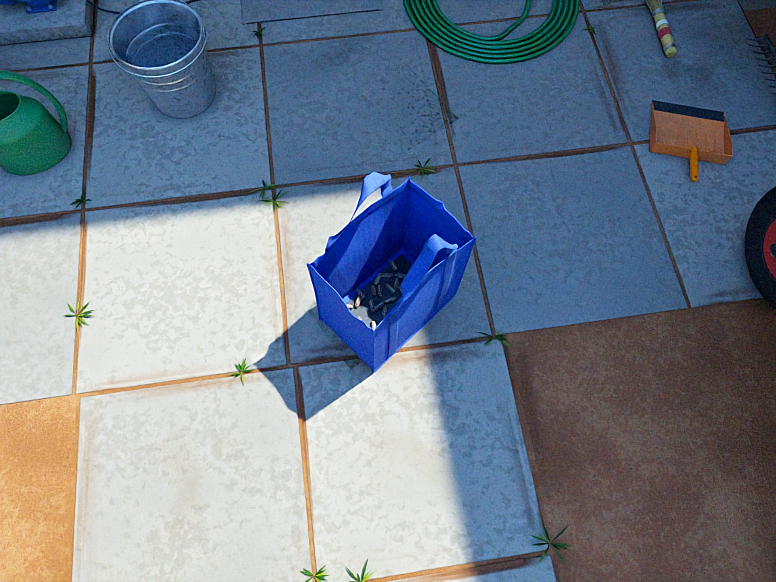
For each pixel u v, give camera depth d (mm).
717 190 1816
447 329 1637
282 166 1831
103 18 2051
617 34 2047
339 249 1378
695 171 1768
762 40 1929
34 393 1559
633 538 1444
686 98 1946
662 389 1584
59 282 1678
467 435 1530
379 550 1425
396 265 1705
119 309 1650
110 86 1940
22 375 1576
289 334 1627
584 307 1666
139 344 1612
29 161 1756
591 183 1819
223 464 1497
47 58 1981
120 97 1923
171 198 1788
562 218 1772
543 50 1996
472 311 1658
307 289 1677
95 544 1424
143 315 1644
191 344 1614
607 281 1696
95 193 1788
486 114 1913
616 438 1534
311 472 1491
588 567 1419
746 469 1508
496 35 2040
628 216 1777
